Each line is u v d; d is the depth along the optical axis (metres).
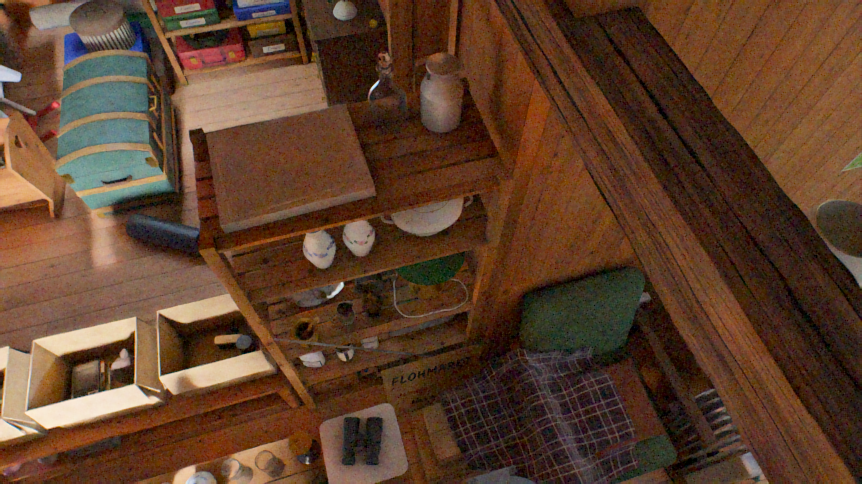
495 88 1.644
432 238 1.812
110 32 3.462
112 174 3.078
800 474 0.725
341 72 3.315
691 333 0.889
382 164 1.564
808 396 0.695
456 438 2.255
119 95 3.177
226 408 2.670
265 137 1.553
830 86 1.614
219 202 1.430
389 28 3.033
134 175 3.133
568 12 1.103
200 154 1.565
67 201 3.417
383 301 2.266
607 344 2.492
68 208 3.389
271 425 2.729
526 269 2.083
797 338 0.737
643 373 2.905
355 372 2.642
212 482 1.834
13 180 3.029
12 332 2.950
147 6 3.427
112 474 2.590
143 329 2.248
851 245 1.844
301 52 4.045
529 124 1.456
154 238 3.162
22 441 2.224
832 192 2.362
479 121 1.673
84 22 3.449
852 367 0.718
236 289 1.582
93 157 2.939
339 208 1.478
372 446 1.722
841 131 1.886
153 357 2.249
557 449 2.119
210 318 2.421
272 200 1.437
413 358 2.832
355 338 2.176
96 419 2.257
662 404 2.840
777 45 1.370
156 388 2.198
